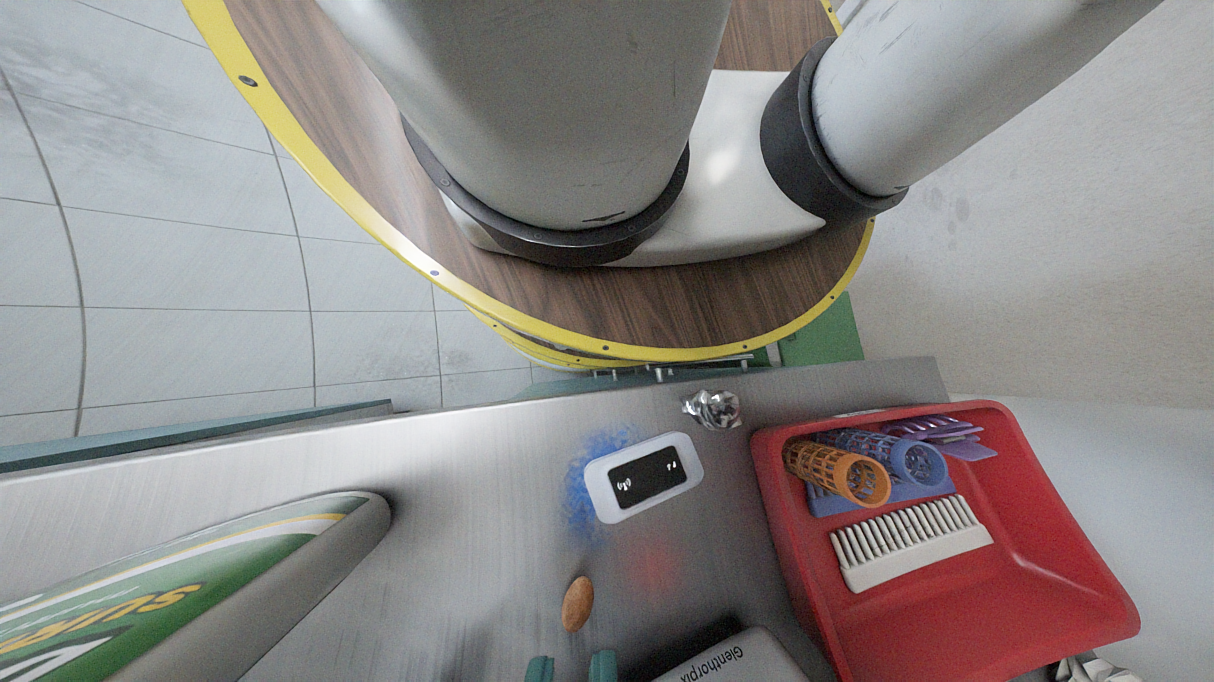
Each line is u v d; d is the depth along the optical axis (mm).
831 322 843
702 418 215
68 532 150
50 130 856
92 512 151
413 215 202
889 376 316
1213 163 557
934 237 770
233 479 160
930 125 196
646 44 112
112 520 152
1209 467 343
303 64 200
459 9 95
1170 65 590
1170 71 589
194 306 847
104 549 151
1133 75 609
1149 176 585
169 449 165
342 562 137
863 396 301
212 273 865
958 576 285
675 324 252
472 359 1002
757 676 189
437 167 163
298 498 164
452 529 180
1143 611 329
